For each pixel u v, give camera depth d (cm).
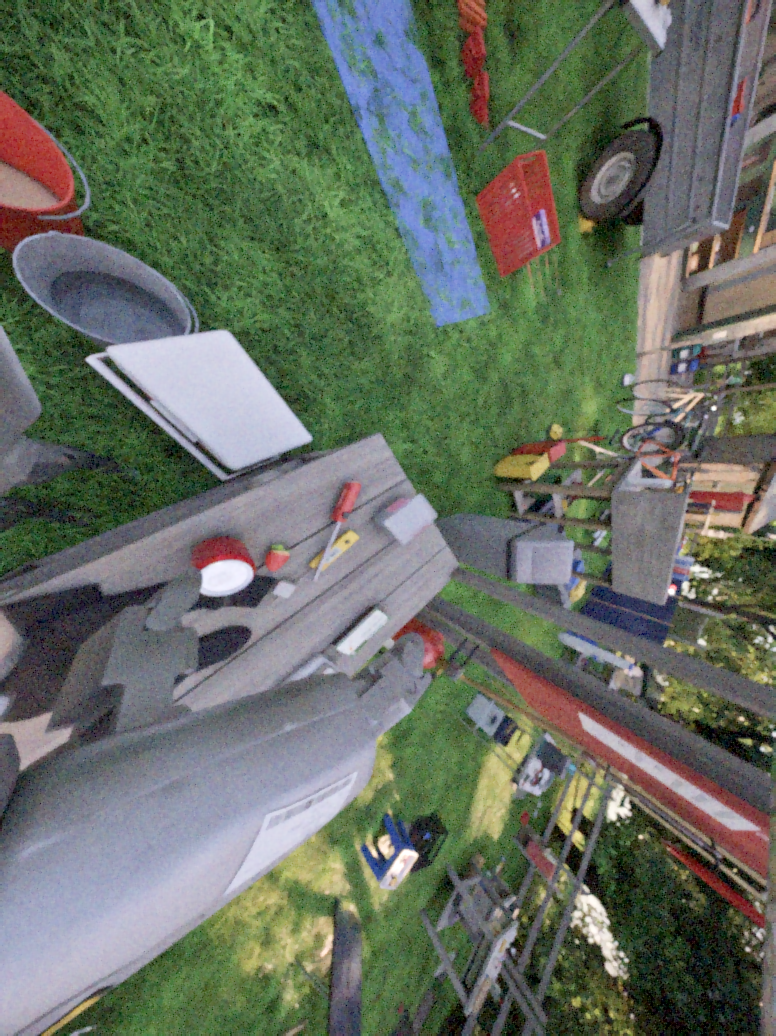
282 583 42.9
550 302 217.9
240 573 29.8
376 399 134.7
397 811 225.8
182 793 5.1
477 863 366.0
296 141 93.5
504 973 452.5
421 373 150.4
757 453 697.7
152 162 75.5
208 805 5.1
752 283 582.7
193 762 5.6
